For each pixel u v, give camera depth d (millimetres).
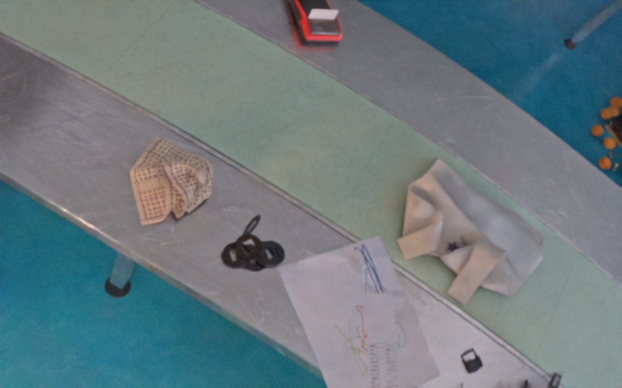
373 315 1145
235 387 1875
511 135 1267
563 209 1221
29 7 1314
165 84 1266
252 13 1327
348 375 1116
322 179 1217
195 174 1159
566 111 2191
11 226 1996
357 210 1201
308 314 1145
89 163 1217
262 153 1229
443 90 1291
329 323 1141
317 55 1301
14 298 1935
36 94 1256
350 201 1206
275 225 1191
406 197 1212
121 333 1913
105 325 1918
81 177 1209
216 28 1309
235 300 1151
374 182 1219
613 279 1178
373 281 1165
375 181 1220
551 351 1130
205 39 1300
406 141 1247
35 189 1201
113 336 1910
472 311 1151
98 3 1320
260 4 1335
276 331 1137
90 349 1898
